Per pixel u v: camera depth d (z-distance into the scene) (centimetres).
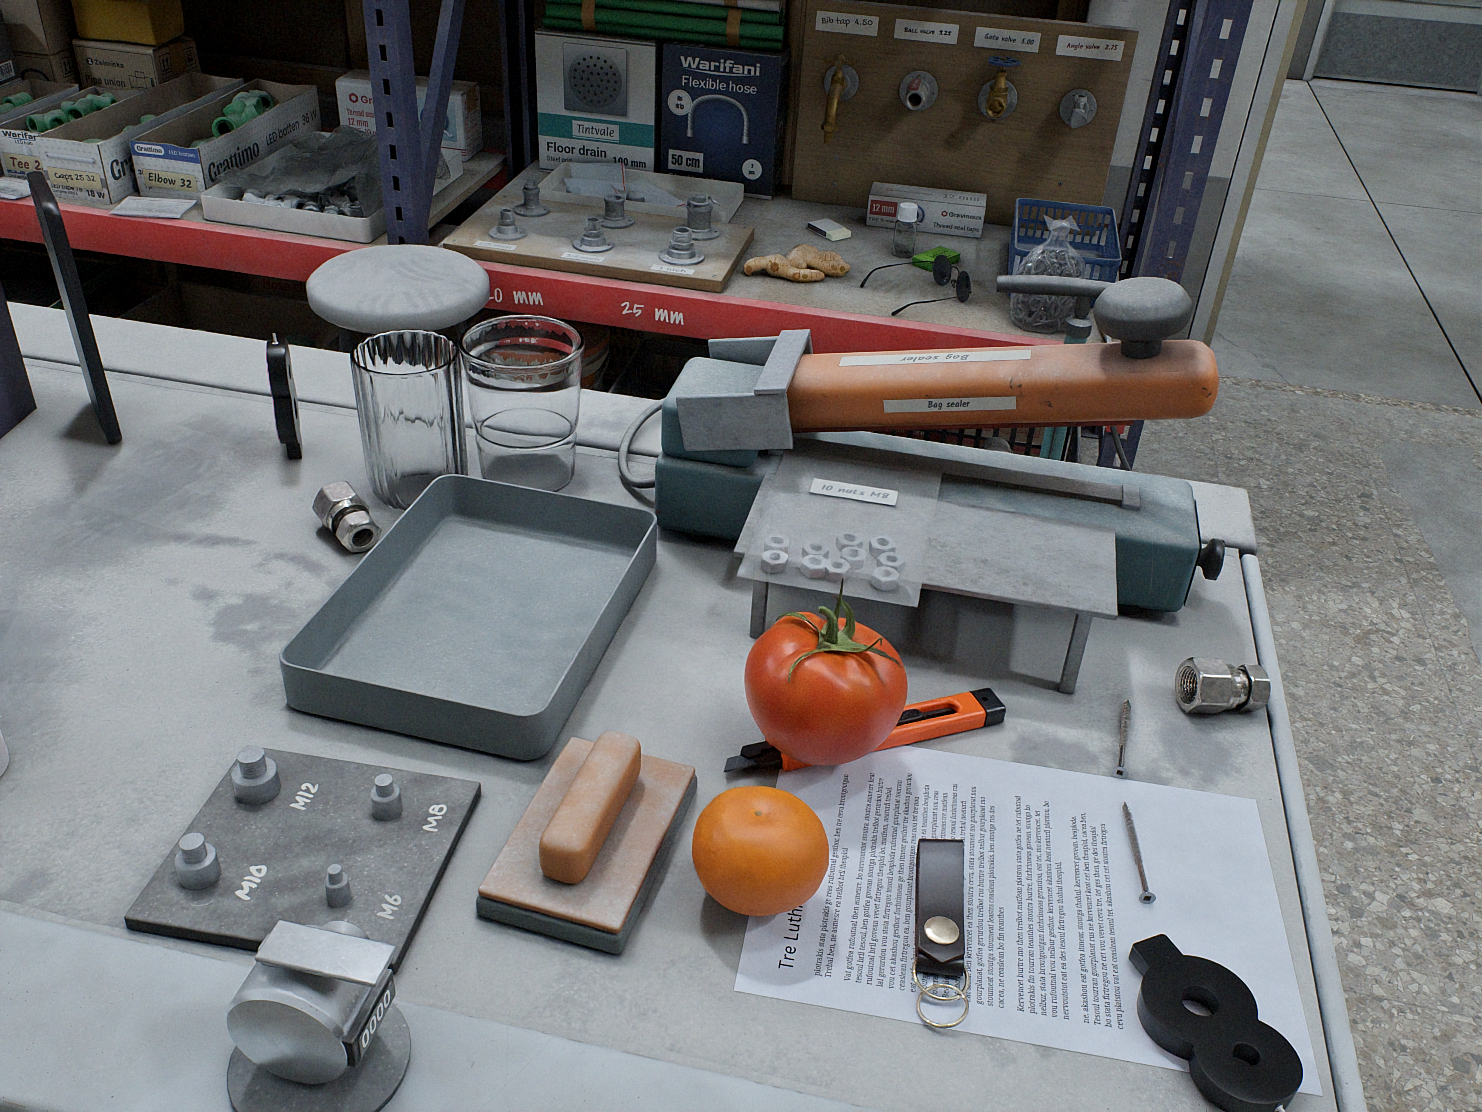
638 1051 52.2
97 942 54.7
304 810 61.1
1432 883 170.2
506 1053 51.3
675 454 79.6
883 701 61.6
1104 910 59.5
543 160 255.2
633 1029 53.2
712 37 238.2
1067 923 58.8
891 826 63.2
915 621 77.0
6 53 252.2
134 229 225.5
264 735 66.3
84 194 229.8
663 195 248.0
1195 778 67.1
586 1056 51.3
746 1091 50.4
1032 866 61.5
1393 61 515.4
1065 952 57.5
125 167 231.9
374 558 75.0
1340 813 179.9
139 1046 50.8
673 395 78.5
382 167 209.5
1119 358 72.8
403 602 75.7
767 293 212.5
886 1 257.9
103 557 78.2
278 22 287.5
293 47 289.8
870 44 231.9
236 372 97.3
